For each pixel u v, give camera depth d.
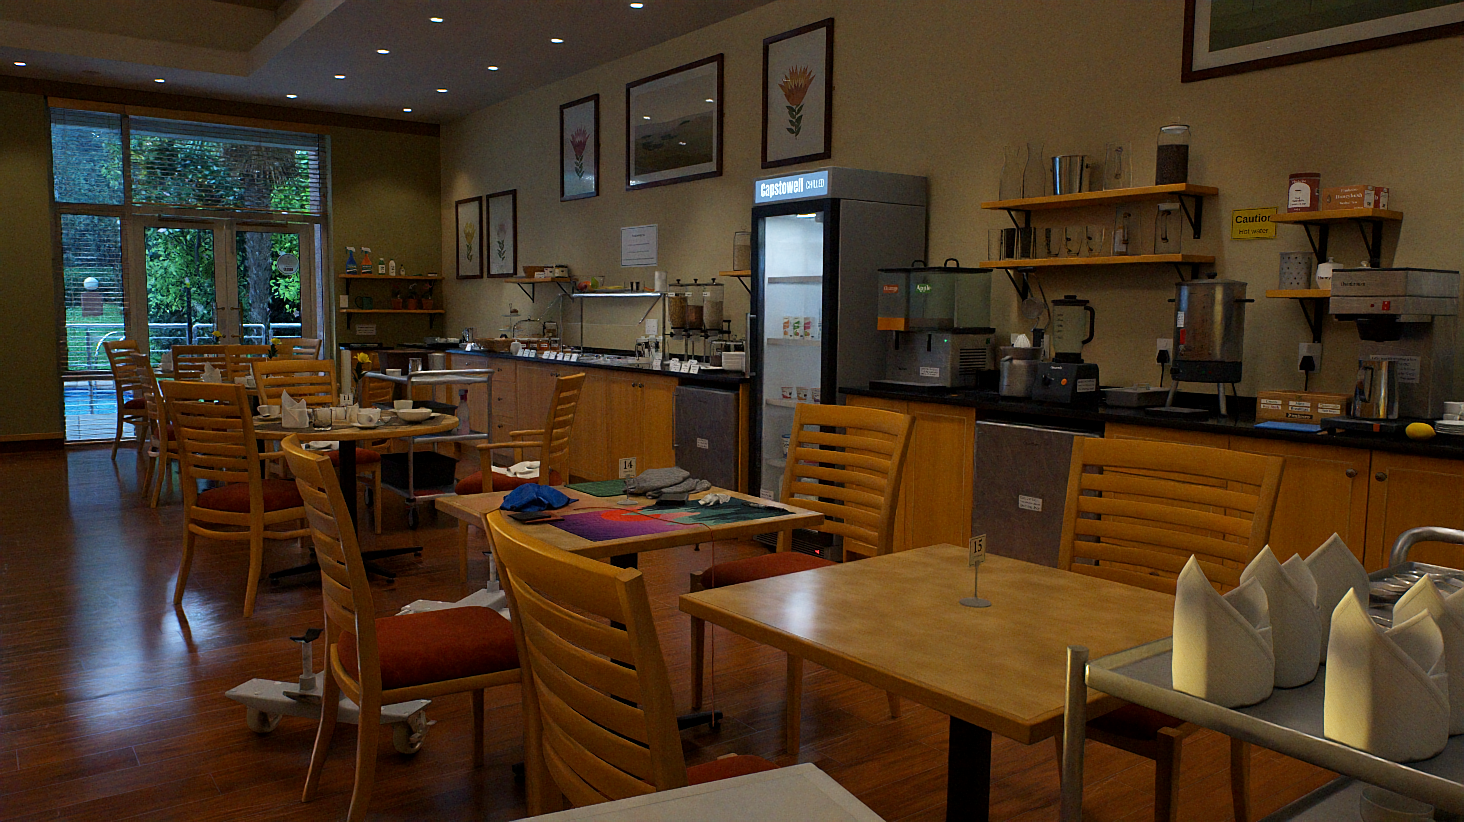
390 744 3.055
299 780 2.819
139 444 8.907
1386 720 1.018
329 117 10.128
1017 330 4.989
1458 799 0.941
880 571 2.239
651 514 2.820
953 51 5.226
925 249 5.440
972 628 1.842
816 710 3.344
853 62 5.807
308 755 2.975
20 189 8.736
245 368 7.927
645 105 7.547
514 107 9.325
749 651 3.911
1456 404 3.291
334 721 2.704
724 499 3.021
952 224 5.284
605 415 6.892
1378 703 1.018
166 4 8.482
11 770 2.862
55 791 2.742
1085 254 4.668
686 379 6.204
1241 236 4.093
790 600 2.004
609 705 1.396
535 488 2.984
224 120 9.586
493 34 7.169
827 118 5.960
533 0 6.360
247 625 4.167
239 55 8.554
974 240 5.175
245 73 8.591
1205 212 4.211
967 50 5.154
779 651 3.915
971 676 1.598
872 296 5.186
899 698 3.454
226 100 9.590
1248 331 4.092
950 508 4.562
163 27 8.482
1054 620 1.898
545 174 8.897
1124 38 4.464
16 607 4.381
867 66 5.720
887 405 4.845
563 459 4.963
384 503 6.743
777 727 3.206
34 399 8.913
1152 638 1.800
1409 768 0.973
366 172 10.375
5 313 8.745
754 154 6.563
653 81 7.447
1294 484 3.370
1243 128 4.071
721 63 6.767
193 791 2.749
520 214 9.329
